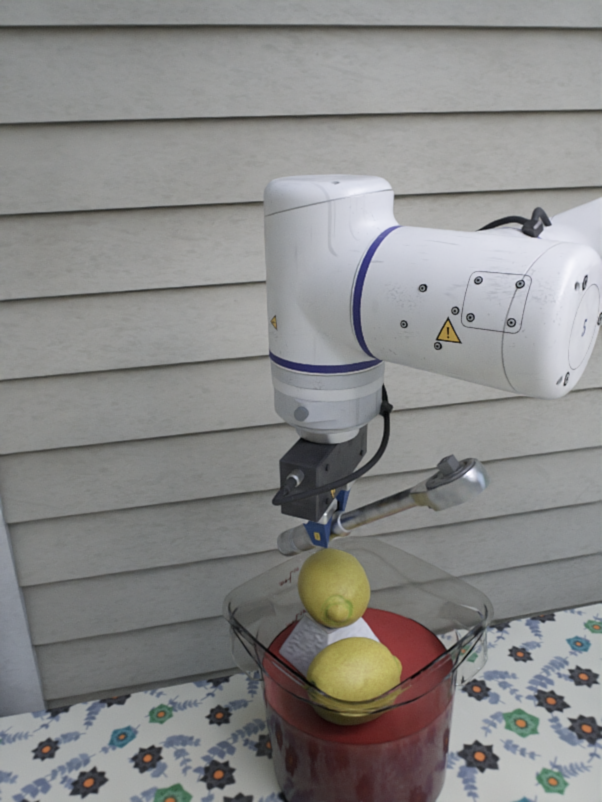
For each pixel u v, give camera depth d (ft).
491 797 2.069
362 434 1.948
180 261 2.761
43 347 2.749
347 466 1.848
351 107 2.710
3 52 2.416
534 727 2.338
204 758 2.280
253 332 2.918
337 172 2.786
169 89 2.556
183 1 2.473
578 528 3.647
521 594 3.698
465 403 3.278
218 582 3.271
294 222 1.426
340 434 1.711
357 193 1.395
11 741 2.396
